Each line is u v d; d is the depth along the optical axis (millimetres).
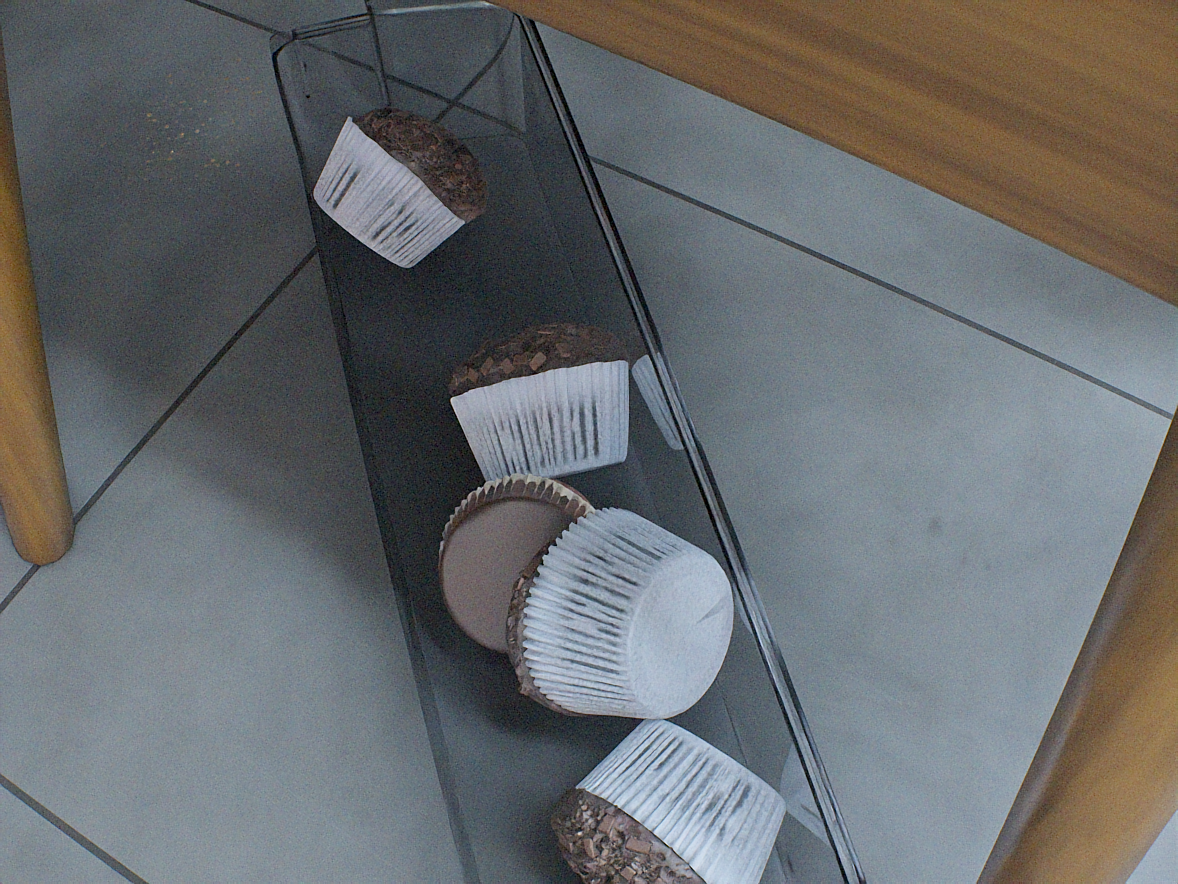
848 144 241
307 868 504
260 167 699
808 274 652
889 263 655
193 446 607
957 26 208
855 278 650
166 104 728
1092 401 610
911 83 222
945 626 552
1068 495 583
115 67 747
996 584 561
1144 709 254
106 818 515
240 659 551
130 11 773
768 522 580
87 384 627
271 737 533
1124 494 583
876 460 595
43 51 758
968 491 586
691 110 713
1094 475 589
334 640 555
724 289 648
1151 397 610
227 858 506
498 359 535
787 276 651
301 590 568
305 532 582
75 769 526
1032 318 636
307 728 535
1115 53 194
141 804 518
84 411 619
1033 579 562
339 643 554
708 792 438
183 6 773
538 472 530
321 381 624
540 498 505
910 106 226
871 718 532
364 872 503
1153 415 605
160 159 705
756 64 239
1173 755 261
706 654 466
